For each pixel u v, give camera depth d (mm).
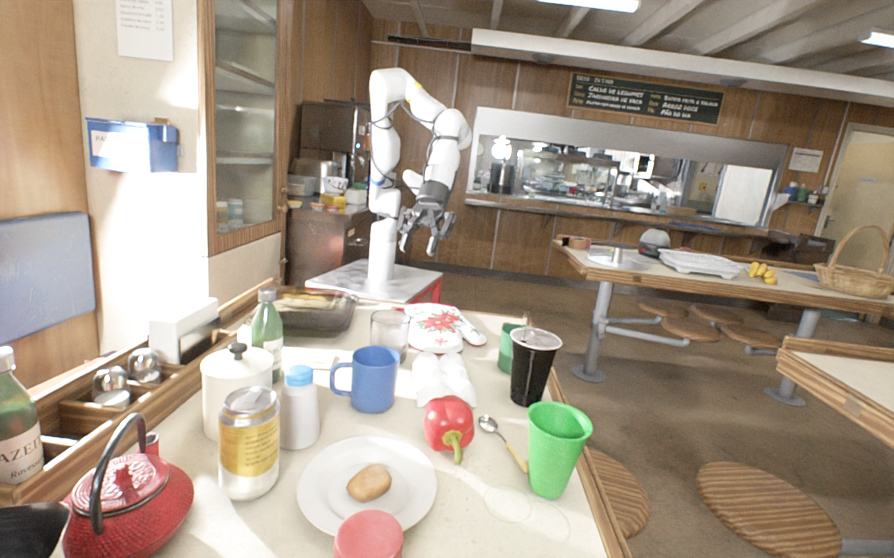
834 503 1668
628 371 2654
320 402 698
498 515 511
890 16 2455
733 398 2454
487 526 493
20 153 1001
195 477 514
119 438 388
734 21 3065
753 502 1002
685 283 2005
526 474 586
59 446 470
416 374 782
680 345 2294
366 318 1076
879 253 4444
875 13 2563
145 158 1052
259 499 493
